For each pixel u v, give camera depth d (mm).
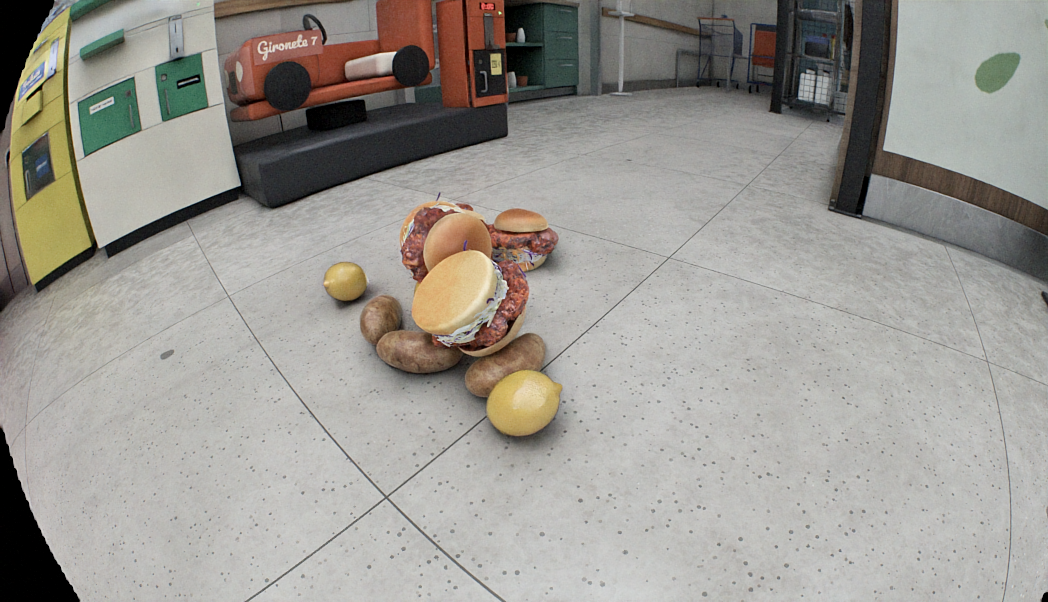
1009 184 658
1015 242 684
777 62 2918
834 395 432
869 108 830
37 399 317
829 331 541
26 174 513
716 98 3935
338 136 1231
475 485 357
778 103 3023
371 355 522
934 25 643
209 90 1025
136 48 736
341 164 1252
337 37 1800
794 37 3470
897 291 628
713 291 648
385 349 464
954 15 590
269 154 1094
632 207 989
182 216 1092
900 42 727
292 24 1578
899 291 628
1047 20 347
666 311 603
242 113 1149
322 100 1290
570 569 286
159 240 963
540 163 1383
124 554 202
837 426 390
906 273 686
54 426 294
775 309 597
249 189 1206
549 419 384
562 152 1527
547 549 302
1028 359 415
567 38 3317
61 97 591
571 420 429
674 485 352
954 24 602
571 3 3234
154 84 847
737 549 288
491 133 1756
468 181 1218
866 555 255
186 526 266
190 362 486
